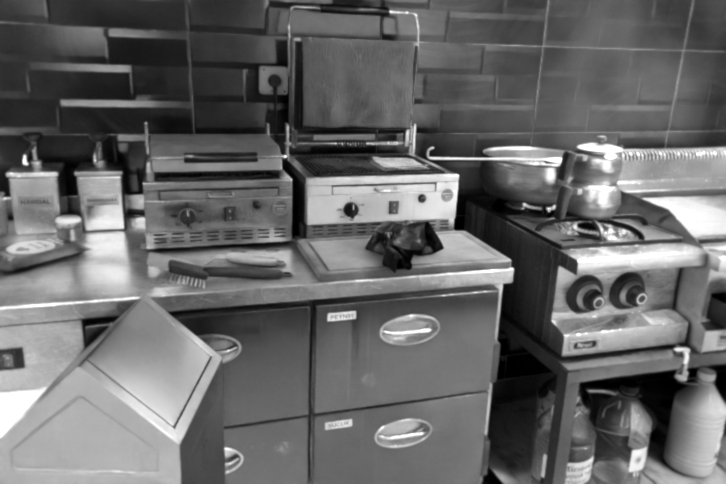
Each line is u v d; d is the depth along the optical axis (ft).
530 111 7.575
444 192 5.954
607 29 7.561
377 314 5.067
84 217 5.786
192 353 4.126
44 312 4.285
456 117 7.320
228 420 4.949
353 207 5.624
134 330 3.850
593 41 7.550
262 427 5.057
